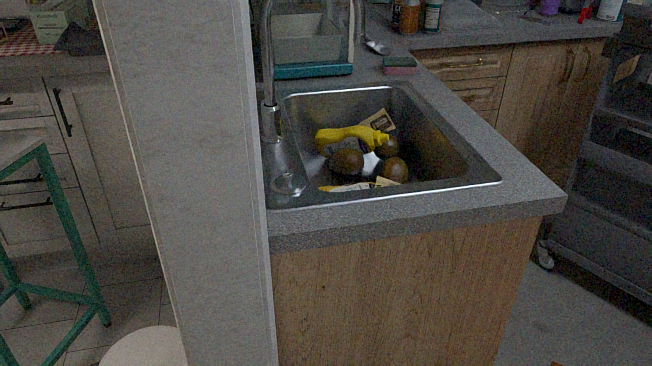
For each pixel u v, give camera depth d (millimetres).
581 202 1754
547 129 2075
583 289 1907
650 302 1679
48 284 1914
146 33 468
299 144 1324
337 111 1302
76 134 1614
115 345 1233
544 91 1968
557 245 1891
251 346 763
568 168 2241
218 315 708
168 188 570
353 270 862
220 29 481
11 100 1514
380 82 1317
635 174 1563
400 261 876
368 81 1333
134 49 474
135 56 477
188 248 626
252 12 1539
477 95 1900
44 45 1579
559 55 1880
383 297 922
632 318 1786
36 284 1914
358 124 1286
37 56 1491
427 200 861
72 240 1498
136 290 1890
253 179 597
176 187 571
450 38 1692
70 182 1706
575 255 1844
